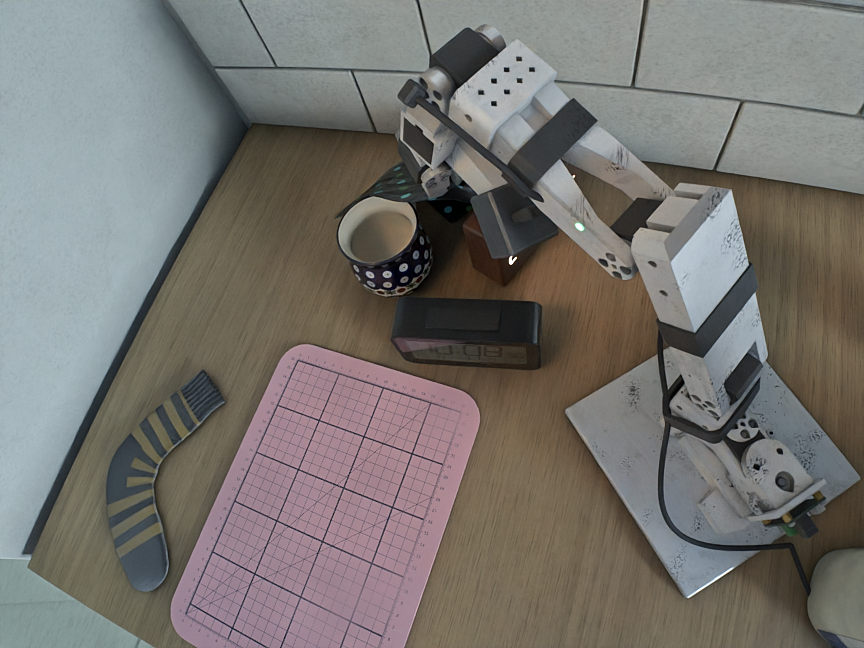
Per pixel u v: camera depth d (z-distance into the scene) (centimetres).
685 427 33.4
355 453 46.8
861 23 33.0
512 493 43.0
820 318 43.5
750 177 50.8
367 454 46.6
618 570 38.9
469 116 25.8
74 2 44.4
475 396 47.2
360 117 61.6
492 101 25.1
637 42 41.5
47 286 48.7
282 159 65.4
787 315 44.3
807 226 47.4
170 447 50.5
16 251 45.0
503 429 45.4
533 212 28.9
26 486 49.8
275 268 58.1
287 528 45.1
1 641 65.9
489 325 41.8
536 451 44.0
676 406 33.2
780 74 39.3
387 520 43.8
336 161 63.2
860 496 37.1
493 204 29.9
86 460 52.7
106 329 56.6
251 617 42.4
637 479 40.5
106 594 46.0
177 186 62.3
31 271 46.8
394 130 62.0
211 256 60.9
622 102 47.7
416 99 26.0
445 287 52.6
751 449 33.0
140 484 49.3
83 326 53.6
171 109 58.7
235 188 64.9
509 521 42.1
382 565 42.3
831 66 36.9
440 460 45.0
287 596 42.6
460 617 39.7
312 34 51.4
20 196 44.2
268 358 53.3
